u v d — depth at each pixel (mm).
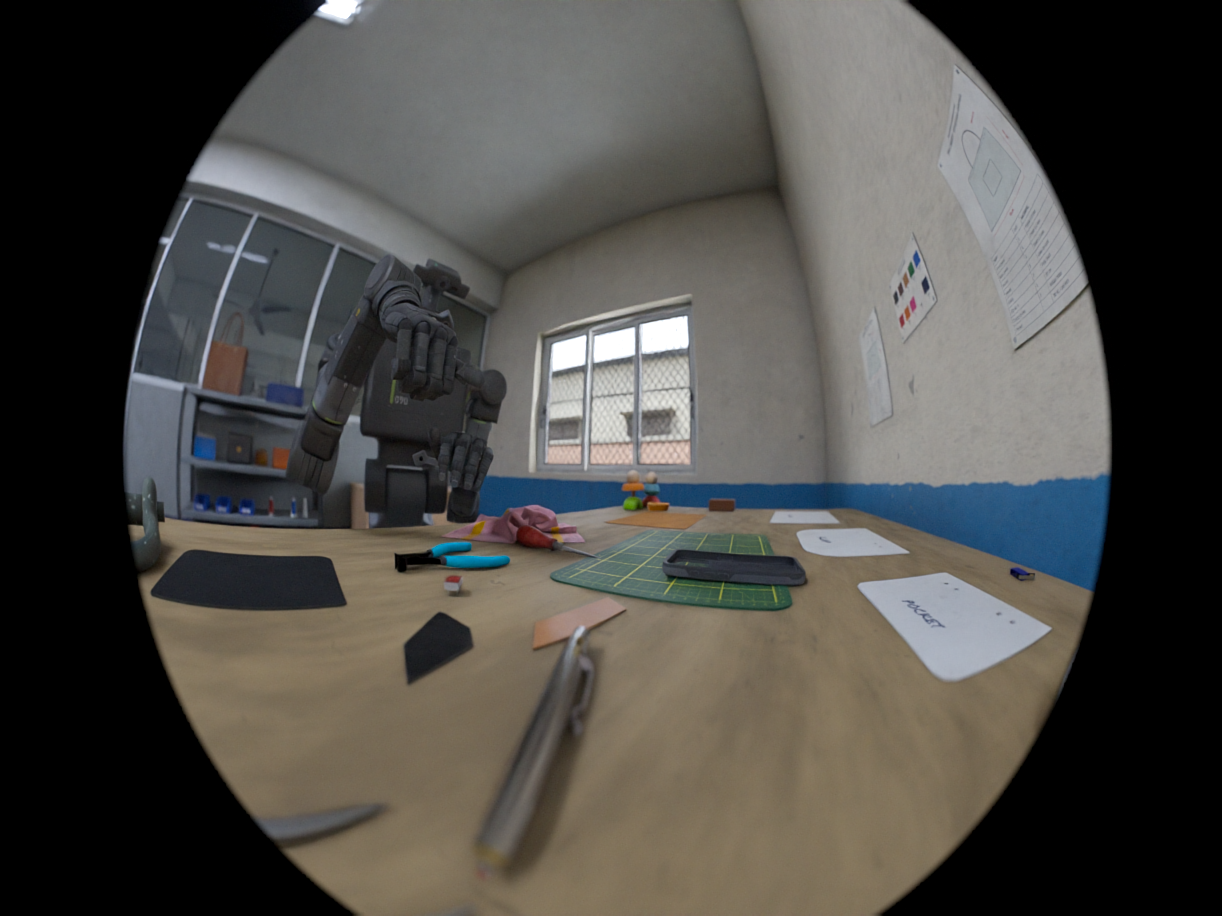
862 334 770
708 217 2033
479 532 475
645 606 232
